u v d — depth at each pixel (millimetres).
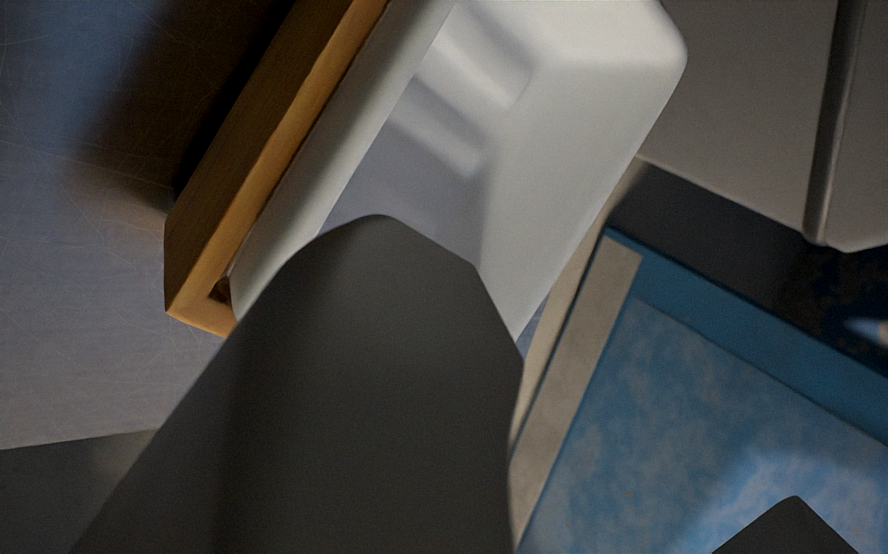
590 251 1884
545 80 234
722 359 1658
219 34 195
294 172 179
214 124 205
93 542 67
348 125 170
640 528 1781
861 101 919
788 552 102
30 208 186
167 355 226
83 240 197
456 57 211
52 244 193
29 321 198
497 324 85
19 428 209
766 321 1599
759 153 1065
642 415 1781
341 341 58
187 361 231
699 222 2125
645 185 1903
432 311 75
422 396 59
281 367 52
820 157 988
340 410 51
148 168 199
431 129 214
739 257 2347
